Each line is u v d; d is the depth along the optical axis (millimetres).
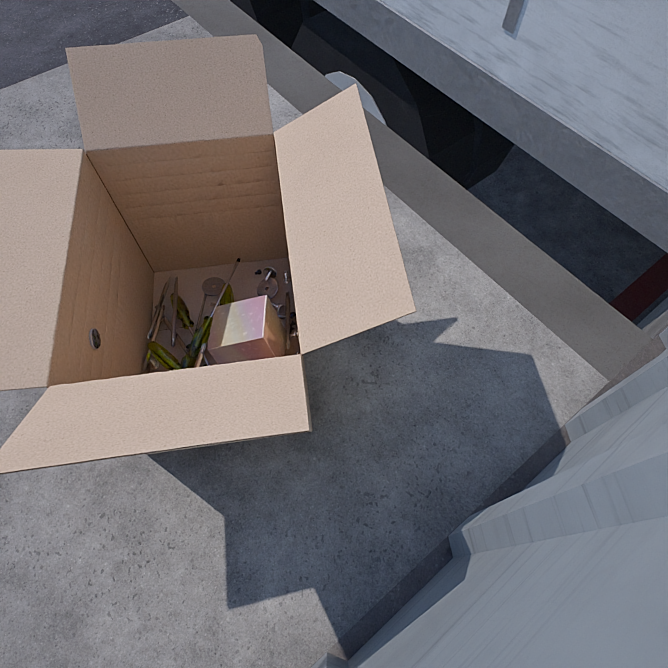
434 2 1414
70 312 611
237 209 876
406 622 596
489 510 645
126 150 730
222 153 760
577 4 1107
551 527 415
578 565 314
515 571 416
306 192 655
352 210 602
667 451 268
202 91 723
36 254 618
